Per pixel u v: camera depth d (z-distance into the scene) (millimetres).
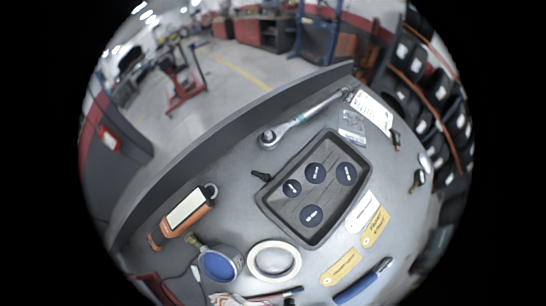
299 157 263
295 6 1413
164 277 115
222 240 211
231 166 287
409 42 396
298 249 205
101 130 297
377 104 389
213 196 233
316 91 392
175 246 185
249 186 267
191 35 5936
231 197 255
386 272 125
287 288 156
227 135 266
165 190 218
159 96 1905
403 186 244
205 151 249
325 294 136
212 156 277
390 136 323
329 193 254
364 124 341
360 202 241
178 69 2439
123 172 872
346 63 380
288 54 2299
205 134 232
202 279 151
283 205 245
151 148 1261
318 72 327
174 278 124
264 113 301
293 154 299
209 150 256
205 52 2776
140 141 1018
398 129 339
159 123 1520
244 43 2732
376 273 123
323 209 238
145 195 169
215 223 227
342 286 141
